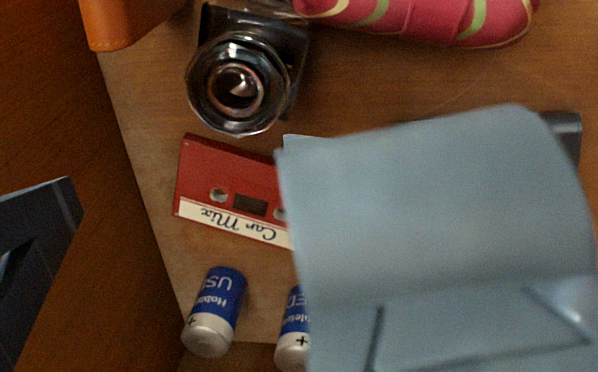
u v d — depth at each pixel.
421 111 0.271
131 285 0.322
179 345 0.395
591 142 0.263
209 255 0.359
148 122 0.303
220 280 0.350
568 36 0.235
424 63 0.255
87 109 0.274
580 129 0.243
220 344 0.321
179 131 0.303
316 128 0.287
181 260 0.367
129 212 0.321
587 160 0.270
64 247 0.107
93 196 0.280
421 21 0.192
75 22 0.261
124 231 0.314
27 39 0.224
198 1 0.256
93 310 0.278
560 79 0.247
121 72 0.287
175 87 0.287
